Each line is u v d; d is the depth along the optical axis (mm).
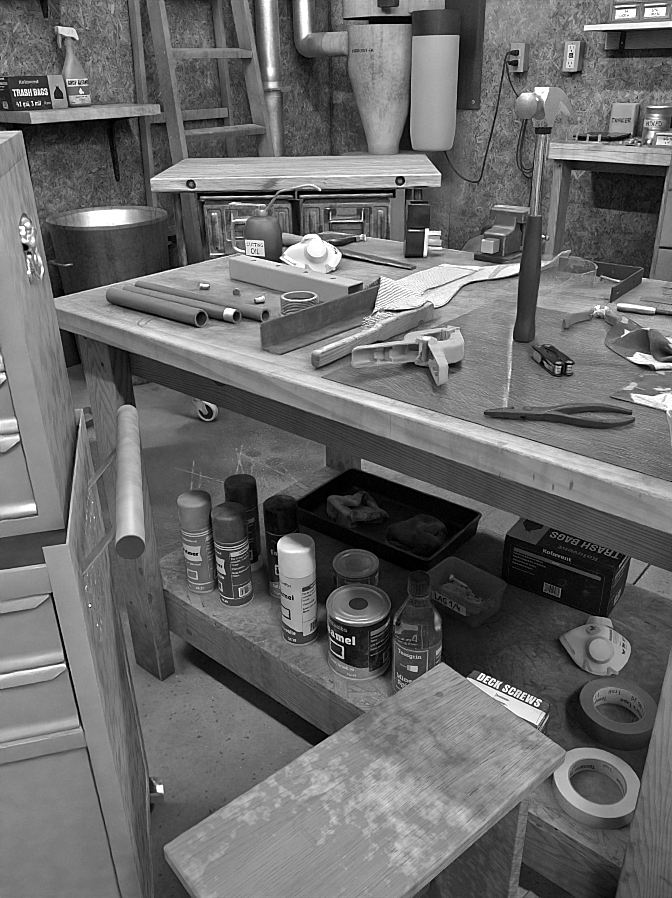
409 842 716
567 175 3069
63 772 851
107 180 3200
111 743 848
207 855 707
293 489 1878
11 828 867
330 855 705
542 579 1469
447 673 912
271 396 985
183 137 3089
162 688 1588
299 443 2602
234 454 2537
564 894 1181
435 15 3201
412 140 3490
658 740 830
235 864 699
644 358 993
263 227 1473
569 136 3339
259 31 3414
